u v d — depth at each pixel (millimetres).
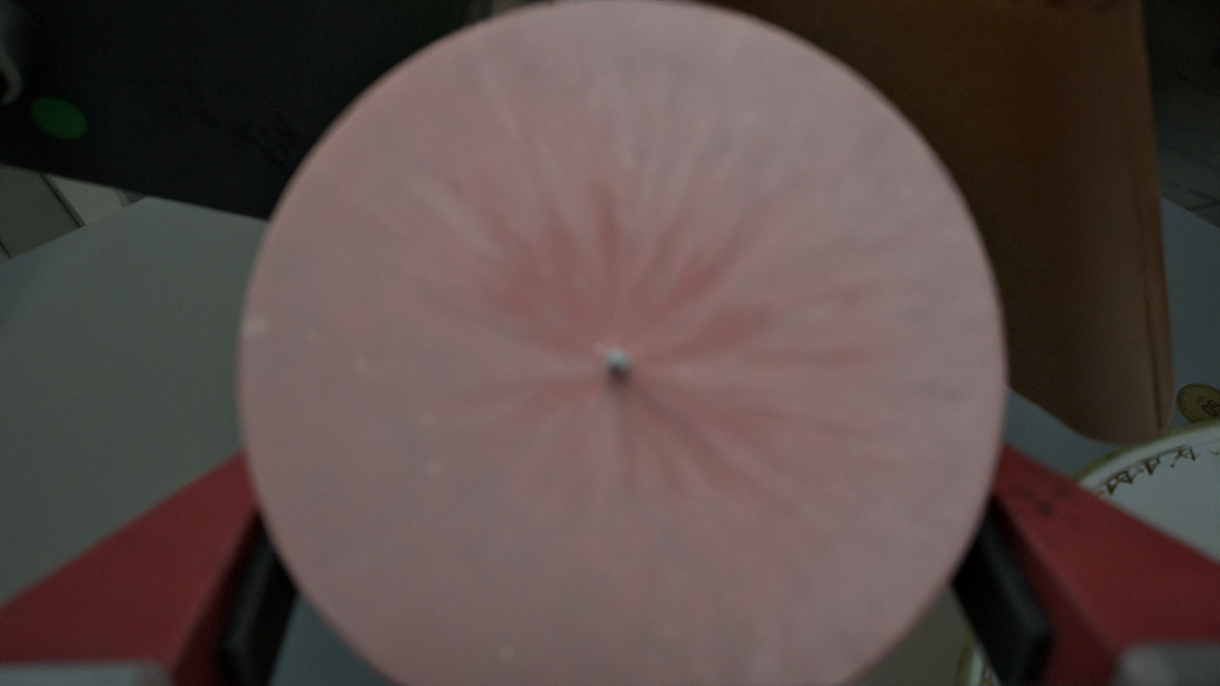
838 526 82
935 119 133
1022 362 170
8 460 422
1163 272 141
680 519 83
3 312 473
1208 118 1845
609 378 84
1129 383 157
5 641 71
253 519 87
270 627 85
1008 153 125
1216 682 64
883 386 83
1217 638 72
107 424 434
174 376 450
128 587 77
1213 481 297
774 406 83
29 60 141
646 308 85
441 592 82
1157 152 1785
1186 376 452
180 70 150
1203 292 484
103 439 429
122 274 489
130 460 422
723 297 84
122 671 65
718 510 83
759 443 83
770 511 83
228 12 142
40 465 421
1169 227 511
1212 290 484
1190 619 74
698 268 85
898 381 83
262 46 147
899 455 83
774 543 82
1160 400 165
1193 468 296
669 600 82
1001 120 121
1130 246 131
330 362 84
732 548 82
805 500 82
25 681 64
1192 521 294
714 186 85
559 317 85
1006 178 129
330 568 83
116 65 149
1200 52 1972
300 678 364
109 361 455
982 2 108
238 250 499
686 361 84
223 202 171
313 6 142
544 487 83
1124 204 124
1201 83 1910
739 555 82
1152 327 148
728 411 83
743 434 83
